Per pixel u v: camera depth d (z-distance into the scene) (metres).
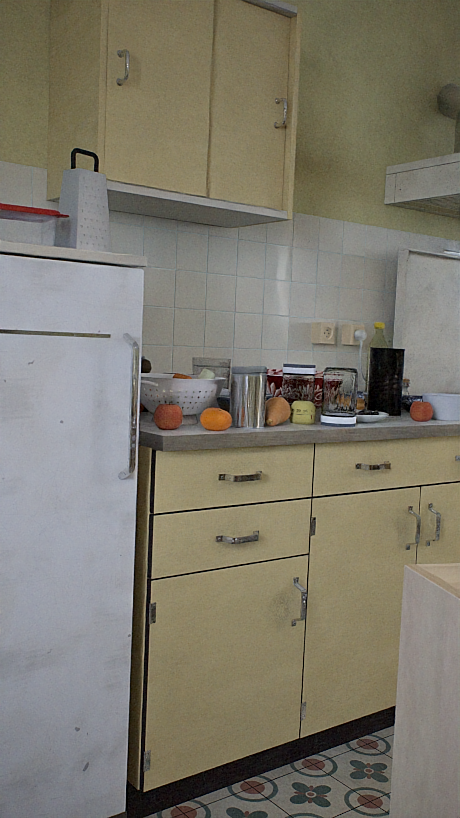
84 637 1.621
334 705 2.093
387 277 2.899
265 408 1.916
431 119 2.960
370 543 2.119
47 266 1.503
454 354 3.044
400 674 0.769
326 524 2.016
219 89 2.093
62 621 1.589
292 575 1.962
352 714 2.137
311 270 2.680
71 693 1.615
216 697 1.855
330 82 2.654
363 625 2.131
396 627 2.212
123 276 1.599
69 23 1.982
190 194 2.044
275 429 1.891
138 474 1.752
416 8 2.861
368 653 2.153
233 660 1.875
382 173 2.835
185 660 1.792
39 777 1.590
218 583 1.828
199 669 1.818
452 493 2.305
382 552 2.150
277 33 2.188
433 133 2.974
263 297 2.571
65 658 1.600
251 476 1.812
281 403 1.996
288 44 2.214
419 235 2.980
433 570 0.750
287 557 1.953
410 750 0.746
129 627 1.683
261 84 2.172
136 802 1.827
